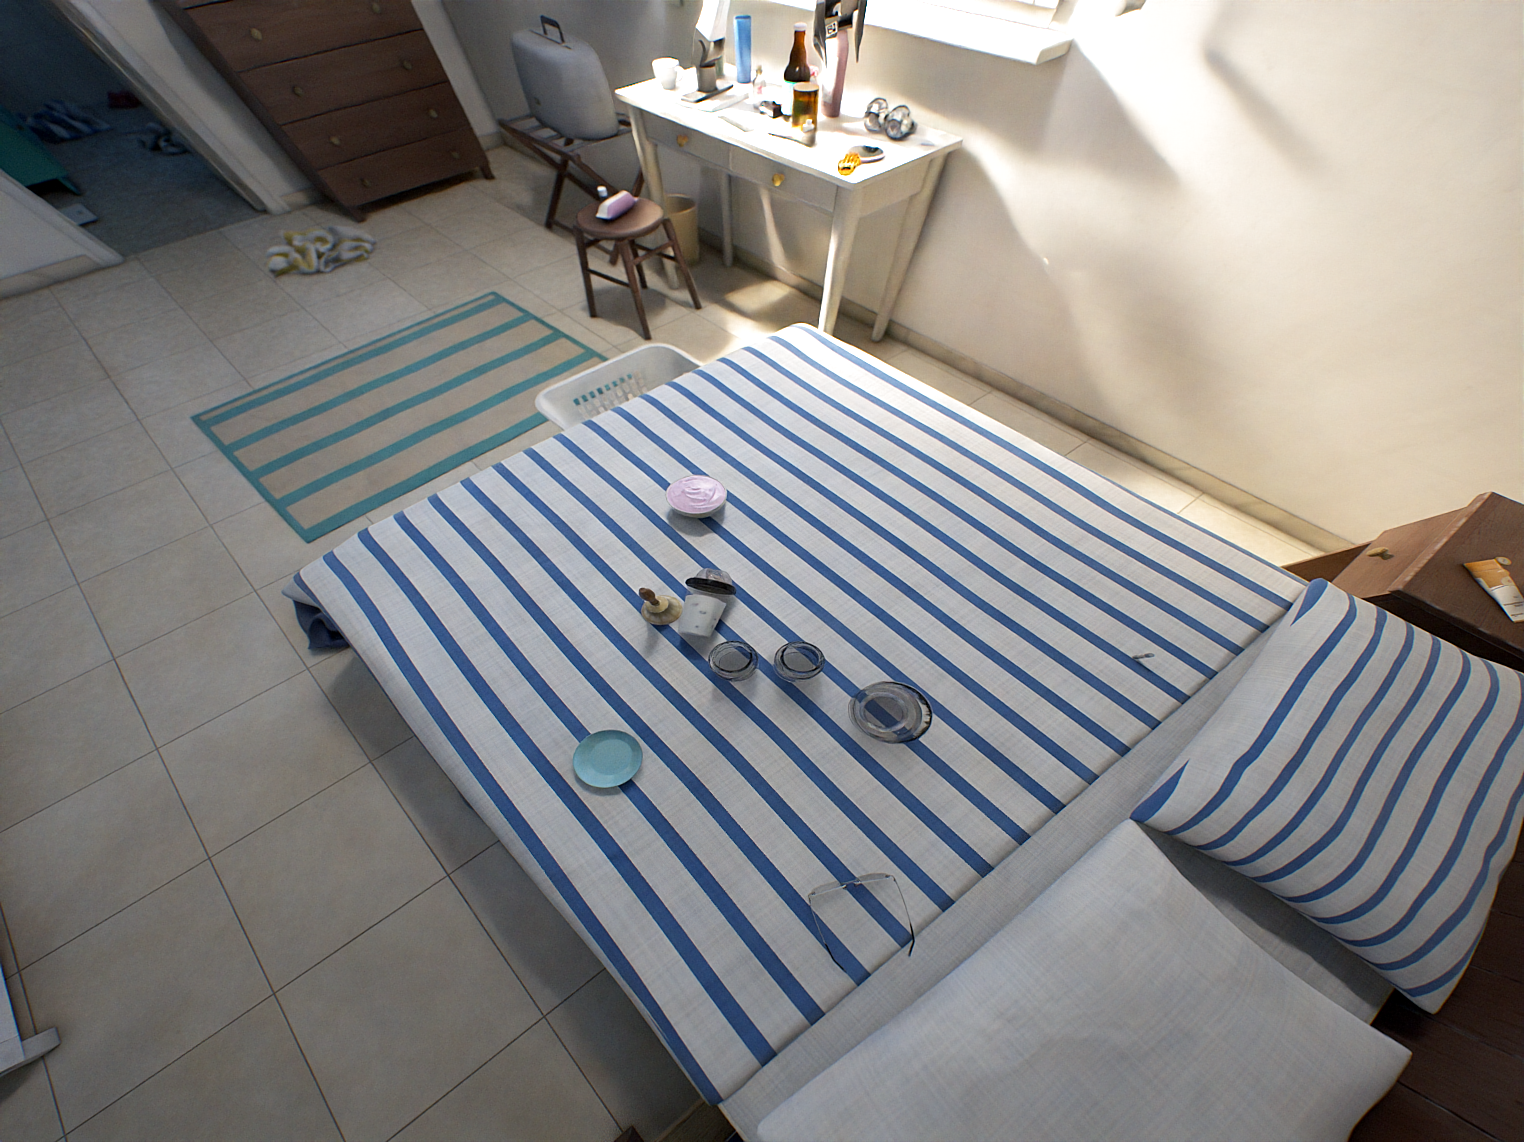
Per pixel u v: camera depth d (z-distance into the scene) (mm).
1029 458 1048
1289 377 1229
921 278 1722
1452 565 869
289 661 1409
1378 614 765
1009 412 1796
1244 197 1050
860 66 1356
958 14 1129
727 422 1131
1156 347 1382
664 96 1487
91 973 1074
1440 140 843
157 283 2345
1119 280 1321
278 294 2275
